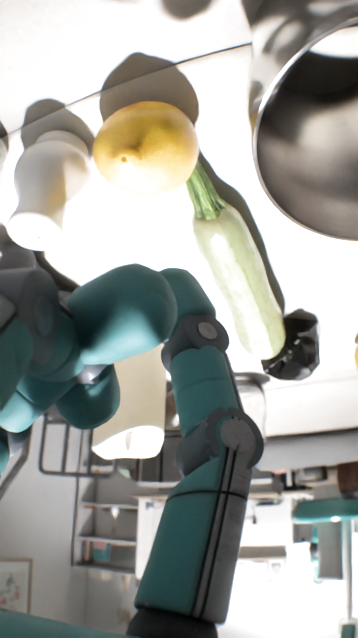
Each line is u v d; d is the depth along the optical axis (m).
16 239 0.200
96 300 0.080
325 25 0.075
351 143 0.169
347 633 1.593
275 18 0.102
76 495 3.579
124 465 3.778
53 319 0.072
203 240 0.265
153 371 0.427
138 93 0.194
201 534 0.074
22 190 0.198
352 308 0.400
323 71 0.172
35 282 0.064
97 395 0.104
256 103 0.103
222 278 0.295
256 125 0.106
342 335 0.459
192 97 0.196
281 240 0.309
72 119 0.210
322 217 0.154
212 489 0.081
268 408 0.752
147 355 0.430
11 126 0.212
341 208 0.159
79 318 0.083
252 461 0.091
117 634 0.055
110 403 0.110
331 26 0.074
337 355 0.513
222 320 0.436
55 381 0.090
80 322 0.083
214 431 0.092
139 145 0.166
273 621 2.602
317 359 0.429
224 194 0.267
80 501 3.513
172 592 0.064
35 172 0.196
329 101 0.180
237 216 0.259
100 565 3.393
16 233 0.195
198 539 0.073
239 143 0.225
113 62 0.177
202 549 0.071
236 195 0.267
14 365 0.056
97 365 0.094
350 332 0.451
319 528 1.766
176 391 0.107
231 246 0.264
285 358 0.409
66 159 0.201
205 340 0.111
